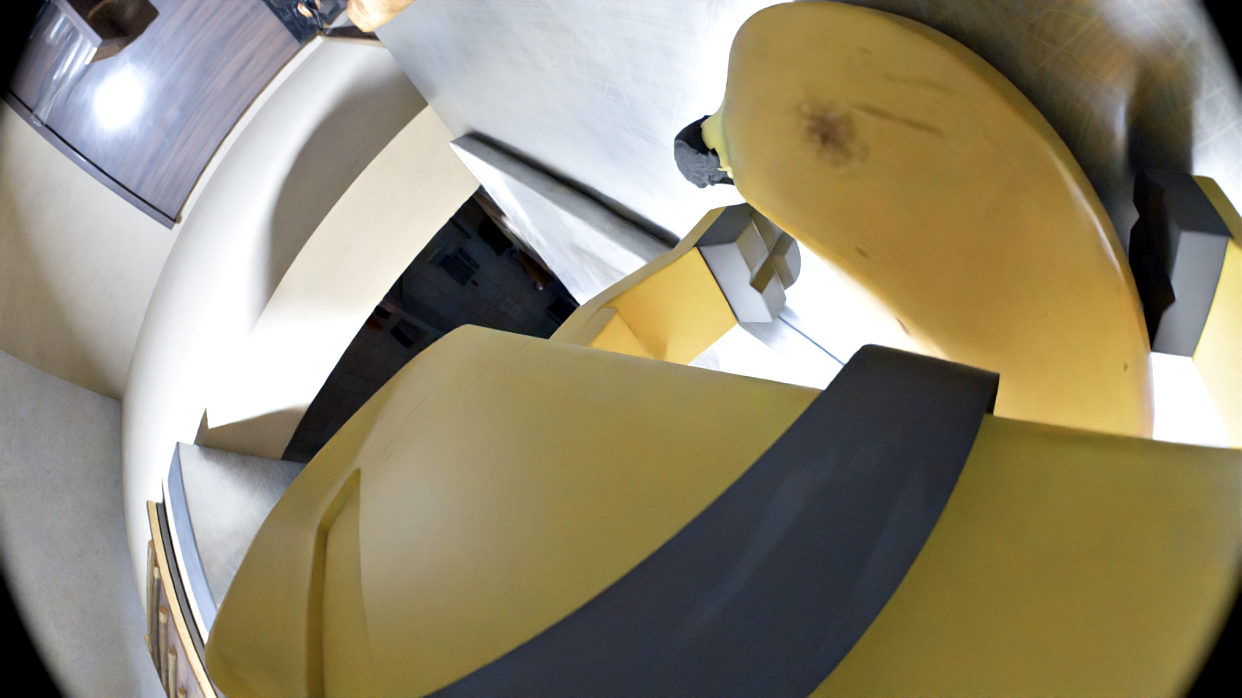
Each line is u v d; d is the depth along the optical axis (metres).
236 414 0.271
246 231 0.336
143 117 0.301
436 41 0.152
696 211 0.139
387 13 0.097
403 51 0.197
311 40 0.638
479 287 1.939
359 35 0.456
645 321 0.067
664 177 0.134
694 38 0.069
